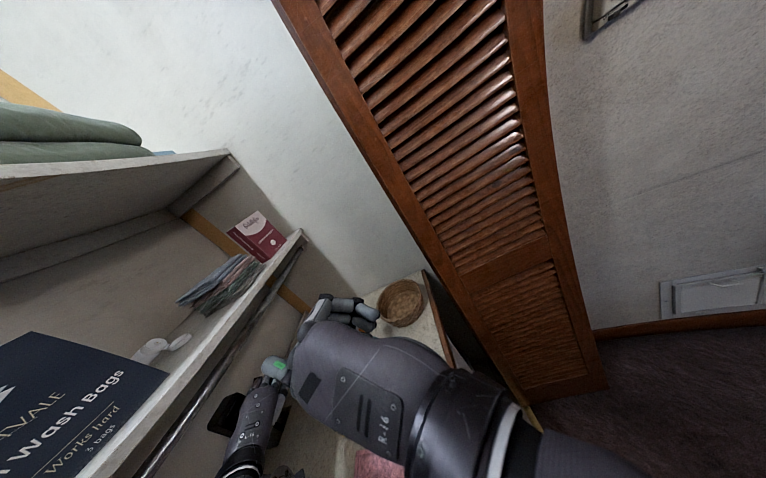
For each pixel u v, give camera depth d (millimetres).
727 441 839
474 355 1276
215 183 734
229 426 650
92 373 331
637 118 616
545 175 500
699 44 551
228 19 537
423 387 100
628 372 1005
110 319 592
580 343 826
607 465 69
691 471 825
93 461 300
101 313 586
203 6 532
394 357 109
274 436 780
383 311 824
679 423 884
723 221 768
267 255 680
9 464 277
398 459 104
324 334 128
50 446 293
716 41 551
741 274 867
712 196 726
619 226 785
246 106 624
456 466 73
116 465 289
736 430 847
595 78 571
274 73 581
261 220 719
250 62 573
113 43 582
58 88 642
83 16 565
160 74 603
